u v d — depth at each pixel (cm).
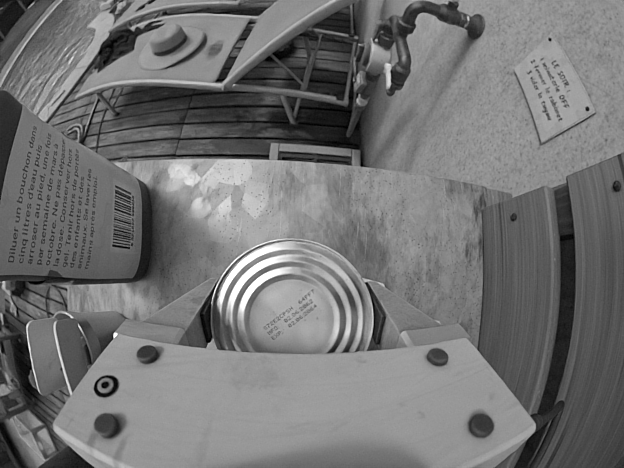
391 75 36.2
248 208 21.1
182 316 8.5
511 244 18.1
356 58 47.9
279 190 21.5
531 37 16.3
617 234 7.2
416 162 57.0
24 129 5.2
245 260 10.8
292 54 122.0
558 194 13.7
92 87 76.6
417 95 54.3
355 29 135.1
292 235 21.1
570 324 14.9
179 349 5.4
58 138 8.2
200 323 9.2
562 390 9.1
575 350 9.2
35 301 86.2
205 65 85.2
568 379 9.0
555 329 12.4
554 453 6.7
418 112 54.6
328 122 116.5
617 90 7.1
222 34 88.6
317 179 22.0
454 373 5.1
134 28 83.7
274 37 61.4
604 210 8.3
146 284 19.3
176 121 110.6
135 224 16.9
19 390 58.6
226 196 21.1
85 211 10.9
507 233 18.7
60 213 8.6
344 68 122.9
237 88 88.8
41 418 67.0
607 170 7.7
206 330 9.5
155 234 20.0
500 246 19.6
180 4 87.0
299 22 52.1
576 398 7.5
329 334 10.6
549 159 19.0
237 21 90.5
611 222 7.7
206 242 20.4
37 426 56.3
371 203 22.0
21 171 5.4
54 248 8.2
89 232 11.3
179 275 19.8
